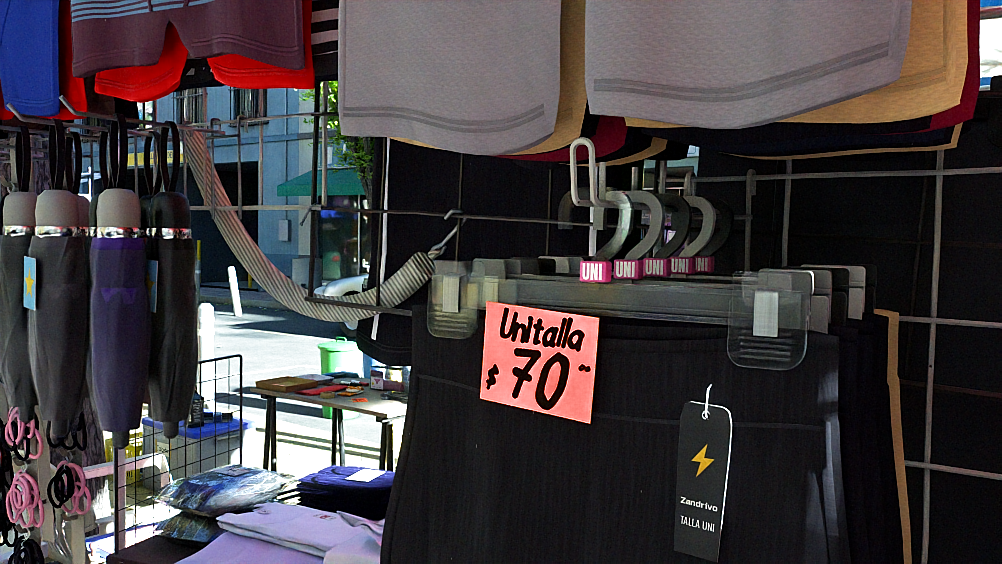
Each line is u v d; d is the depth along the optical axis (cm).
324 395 379.5
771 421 44.3
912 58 40.6
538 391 51.5
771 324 43.8
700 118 43.1
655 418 47.9
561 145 52.2
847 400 46.4
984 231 60.3
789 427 43.8
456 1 51.1
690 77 43.3
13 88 99.7
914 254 63.0
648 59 43.9
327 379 416.0
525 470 52.3
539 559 51.7
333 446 440.6
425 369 56.7
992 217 59.9
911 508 63.7
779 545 43.9
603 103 45.1
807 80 39.5
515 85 49.5
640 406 48.3
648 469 48.3
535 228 80.3
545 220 76.3
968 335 60.9
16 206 98.8
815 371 43.0
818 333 43.1
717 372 45.8
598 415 49.8
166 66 87.0
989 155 60.0
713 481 45.5
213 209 101.5
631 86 44.1
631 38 44.1
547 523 51.4
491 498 53.4
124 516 243.9
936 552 62.9
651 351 47.7
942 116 45.1
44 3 96.7
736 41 42.0
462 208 85.1
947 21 39.8
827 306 46.5
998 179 59.7
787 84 39.9
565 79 50.6
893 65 38.4
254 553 173.3
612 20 44.8
